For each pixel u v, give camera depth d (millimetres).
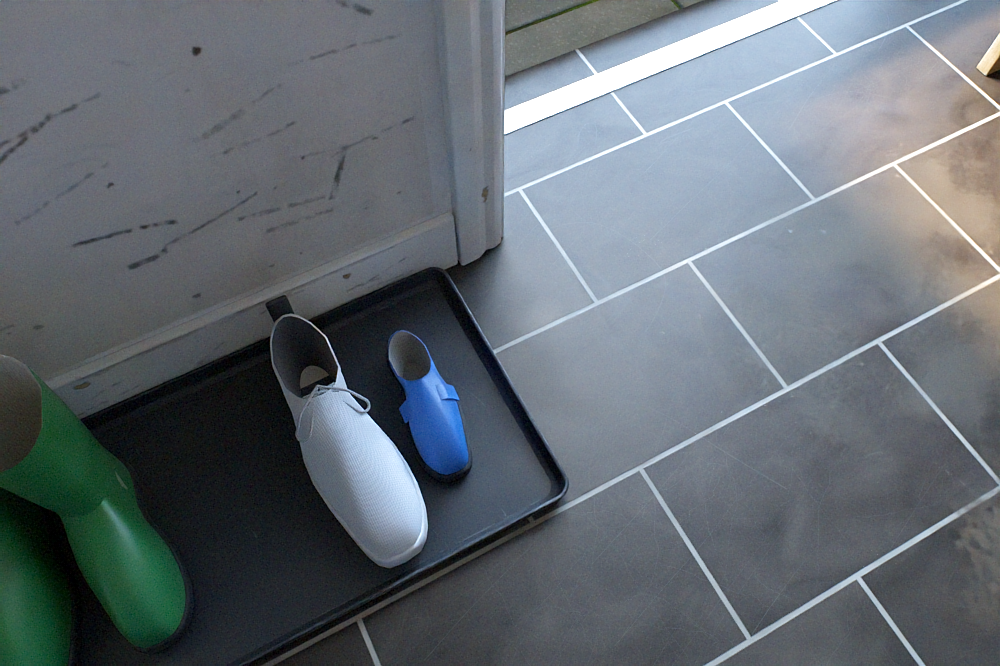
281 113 689
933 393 913
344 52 669
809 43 1193
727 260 1004
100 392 860
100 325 794
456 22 680
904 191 1055
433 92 757
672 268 999
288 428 892
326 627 794
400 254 924
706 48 1186
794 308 969
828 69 1166
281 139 713
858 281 987
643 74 1161
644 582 813
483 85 769
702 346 944
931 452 878
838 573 815
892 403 907
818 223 1031
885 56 1178
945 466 870
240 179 728
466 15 679
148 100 616
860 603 801
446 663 777
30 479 648
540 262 1004
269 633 787
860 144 1095
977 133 1104
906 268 996
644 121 1119
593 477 867
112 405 883
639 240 1020
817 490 858
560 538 835
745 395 913
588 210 1044
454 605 803
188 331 850
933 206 1043
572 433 892
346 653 782
